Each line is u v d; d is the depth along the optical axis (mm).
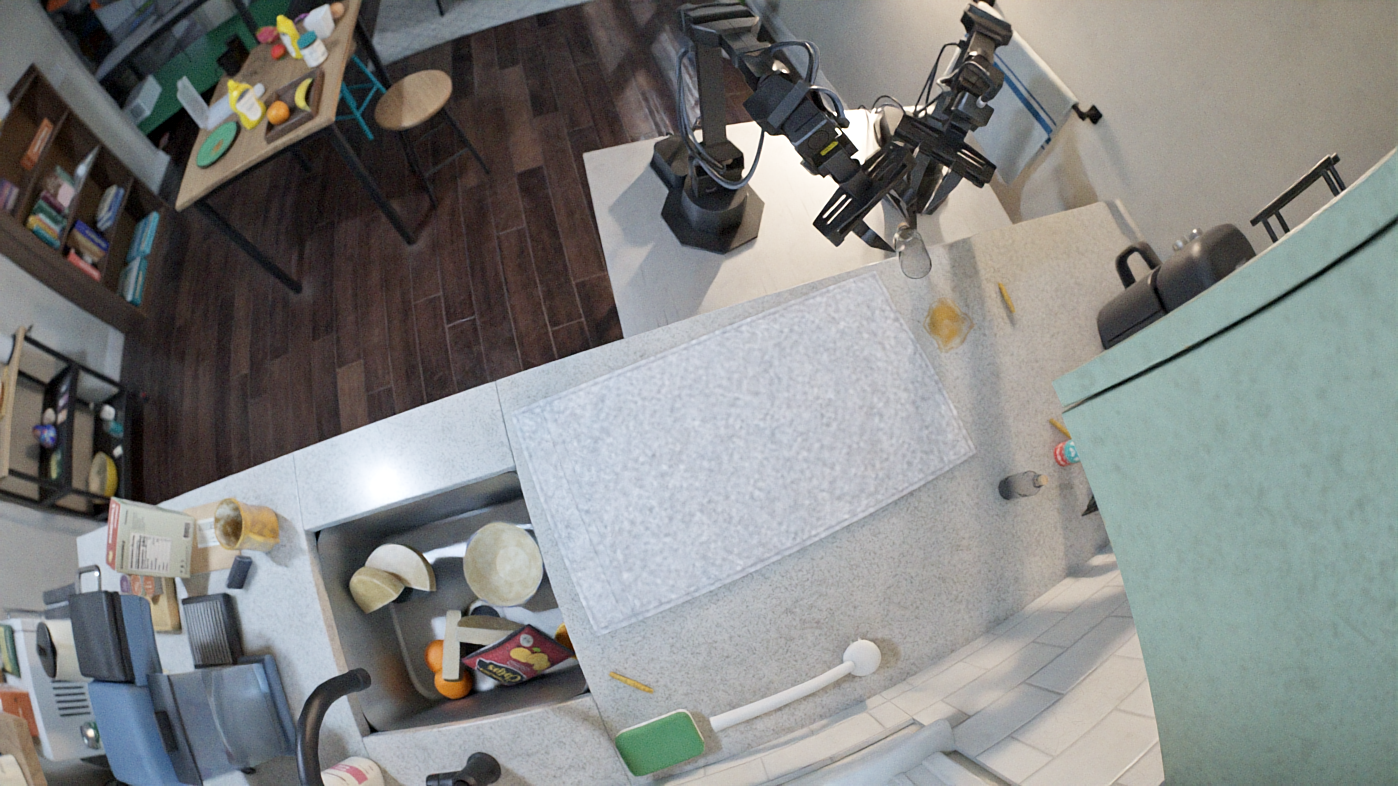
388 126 1480
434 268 1797
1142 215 950
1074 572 685
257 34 1177
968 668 566
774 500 706
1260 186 610
